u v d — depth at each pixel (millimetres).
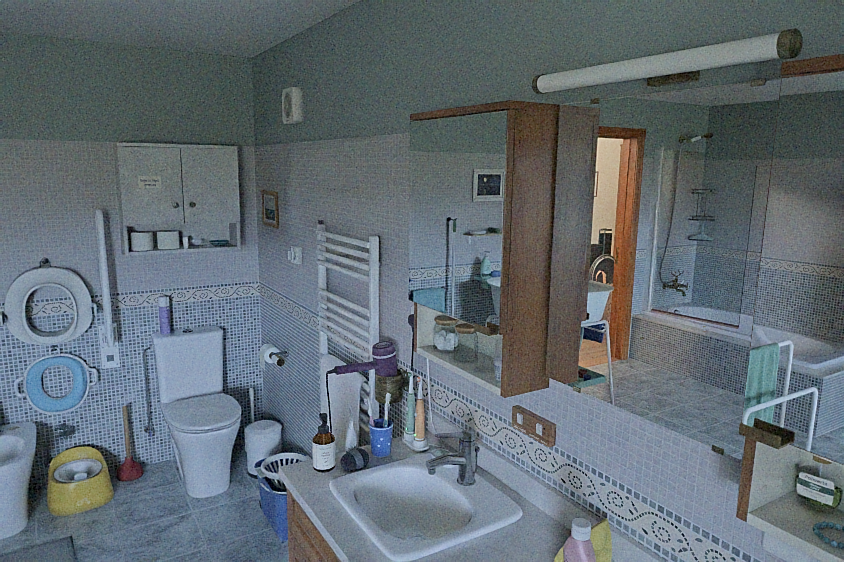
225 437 3121
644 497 1312
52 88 3030
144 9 2447
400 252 2156
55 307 3186
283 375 3467
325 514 1551
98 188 3199
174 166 3190
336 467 1795
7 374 3123
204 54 3368
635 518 1338
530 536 1469
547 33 1454
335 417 2496
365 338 2471
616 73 1136
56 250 3146
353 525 1505
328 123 2629
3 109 2941
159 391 3409
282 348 3440
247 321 3736
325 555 1567
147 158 3117
